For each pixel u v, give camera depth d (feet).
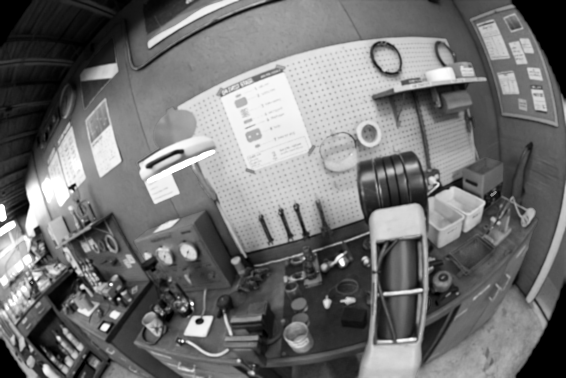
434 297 1.342
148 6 2.002
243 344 1.335
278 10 2.083
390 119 2.404
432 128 2.337
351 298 1.870
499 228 1.139
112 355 2.700
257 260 3.356
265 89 2.460
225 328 2.127
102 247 3.758
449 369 1.341
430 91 2.137
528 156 1.083
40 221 4.663
